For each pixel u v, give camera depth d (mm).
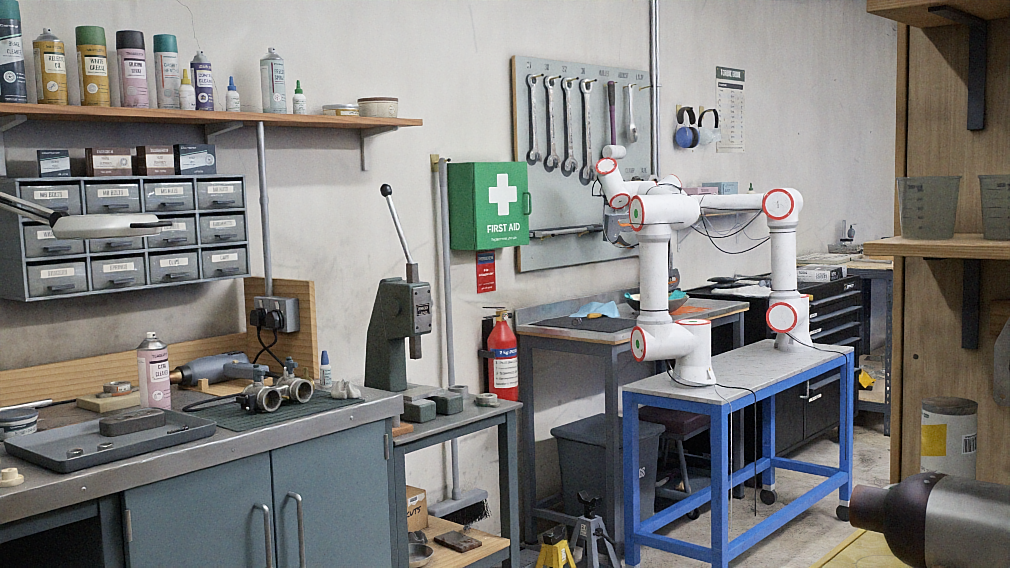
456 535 2777
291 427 2041
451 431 2568
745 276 4848
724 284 4432
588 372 3967
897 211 1446
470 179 3209
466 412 2656
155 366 2102
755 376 3247
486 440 3505
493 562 2728
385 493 2271
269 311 2508
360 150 2984
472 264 3399
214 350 2593
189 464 1862
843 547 1278
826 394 4591
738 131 4835
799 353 3633
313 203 2858
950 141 1389
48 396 2262
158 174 2368
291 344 2529
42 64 2143
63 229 1736
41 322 2273
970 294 1385
